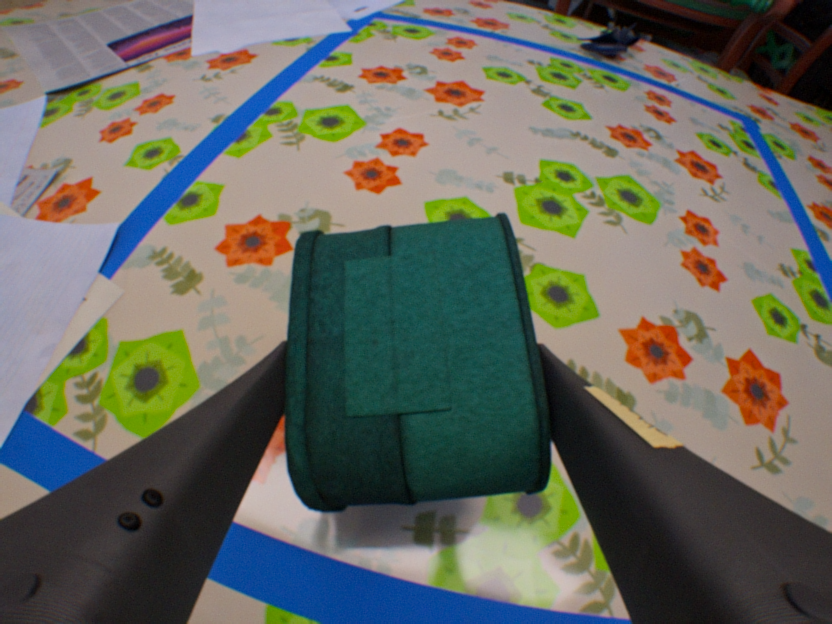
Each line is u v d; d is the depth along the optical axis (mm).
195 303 249
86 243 265
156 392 213
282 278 266
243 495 93
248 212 298
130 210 292
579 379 110
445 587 173
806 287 313
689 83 562
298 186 318
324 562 175
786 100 619
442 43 513
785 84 1179
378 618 162
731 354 262
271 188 315
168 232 281
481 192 332
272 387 117
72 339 223
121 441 194
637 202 348
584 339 259
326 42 490
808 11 1574
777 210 381
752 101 576
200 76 425
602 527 79
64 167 321
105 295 245
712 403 238
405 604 167
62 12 583
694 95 532
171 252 271
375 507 192
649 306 279
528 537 189
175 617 56
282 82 418
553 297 276
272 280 264
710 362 256
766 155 457
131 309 242
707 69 631
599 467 83
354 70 444
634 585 62
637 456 75
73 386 207
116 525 53
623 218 332
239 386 103
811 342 275
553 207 330
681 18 967
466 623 163
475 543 186
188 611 60
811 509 197
